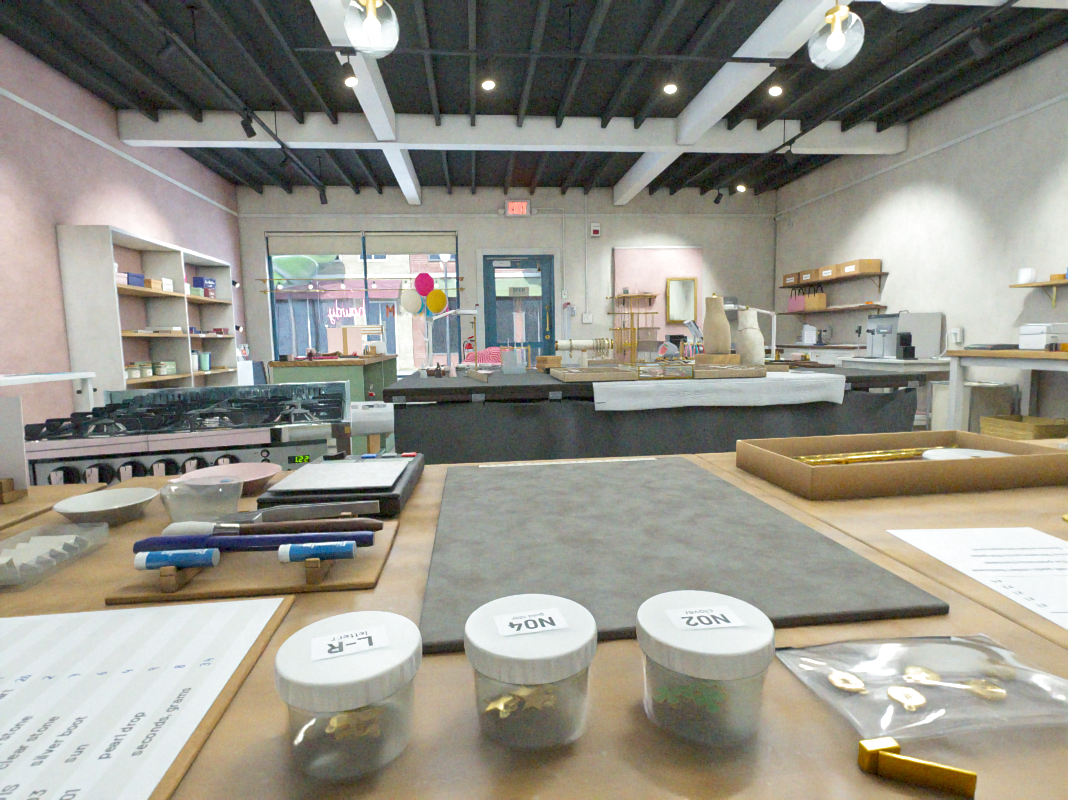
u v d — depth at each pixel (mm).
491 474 588
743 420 1917
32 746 203
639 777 188
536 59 3799
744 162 6334
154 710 222
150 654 262
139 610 307
